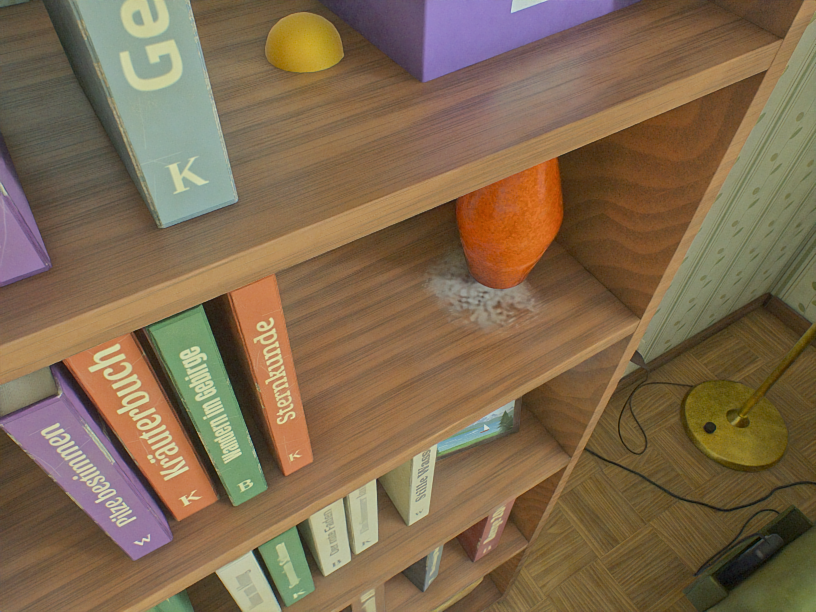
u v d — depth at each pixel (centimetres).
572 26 39.7
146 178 25.5
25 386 31.5
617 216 58.0
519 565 120.4
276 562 60.8
